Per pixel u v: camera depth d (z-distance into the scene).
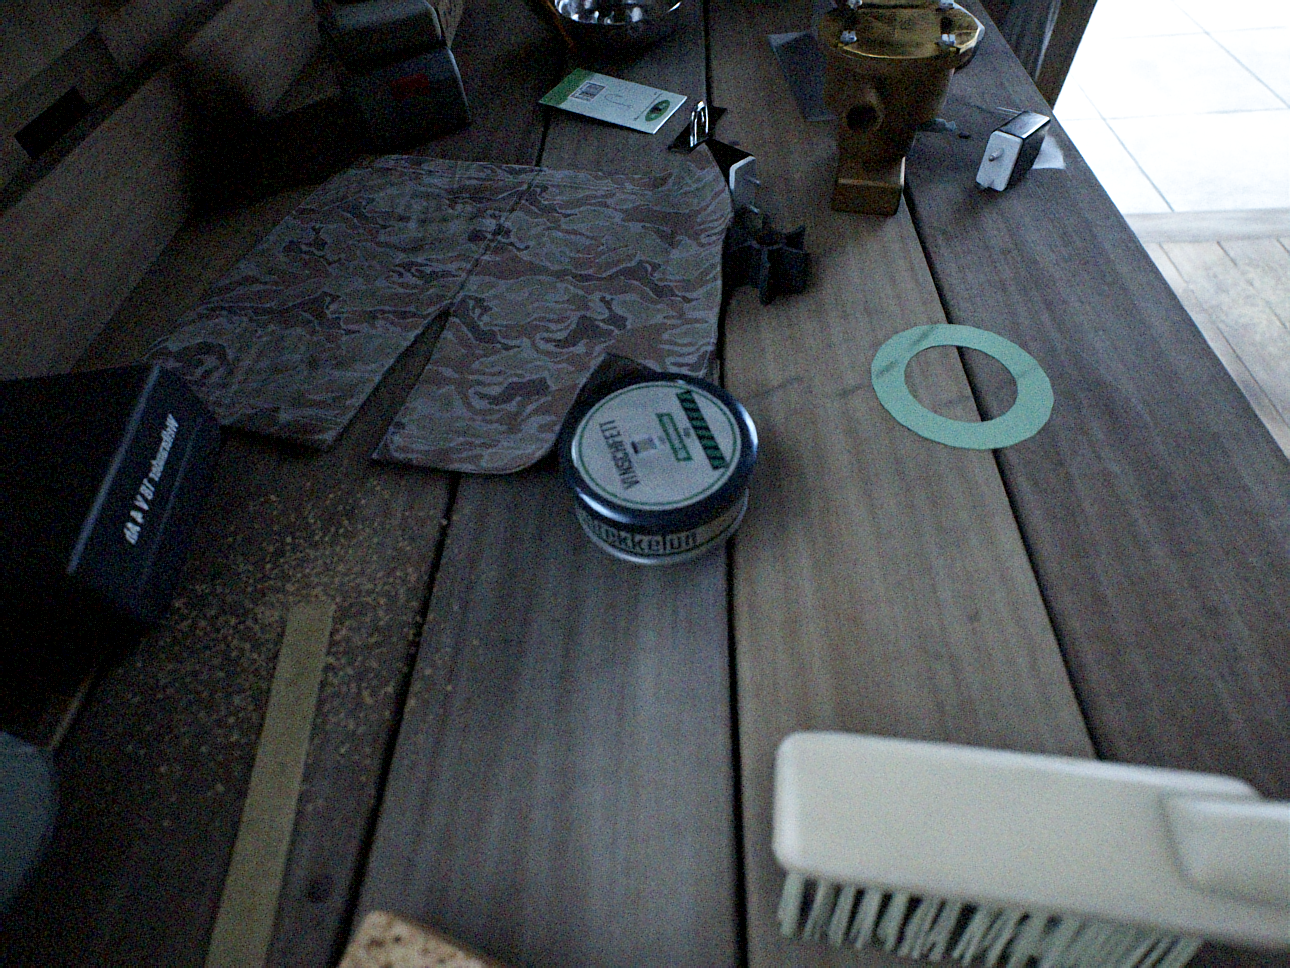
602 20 0.608
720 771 0.236
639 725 0.246
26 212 0.355
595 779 0.236
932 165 0.461
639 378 0.301
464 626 0.273
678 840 0.223
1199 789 0.170
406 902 0.216
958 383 0.339
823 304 0.380
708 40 0.605
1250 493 0.292
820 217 0.430
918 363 0.349
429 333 0.382
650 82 0.556
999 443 0.315
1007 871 0.162
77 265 0.382
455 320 0.382
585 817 0.229
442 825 0.229
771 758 0.237
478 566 0.290
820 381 0.345
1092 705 0.243
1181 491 0.295
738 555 0.287
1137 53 2.461
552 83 0.565
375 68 0.475
